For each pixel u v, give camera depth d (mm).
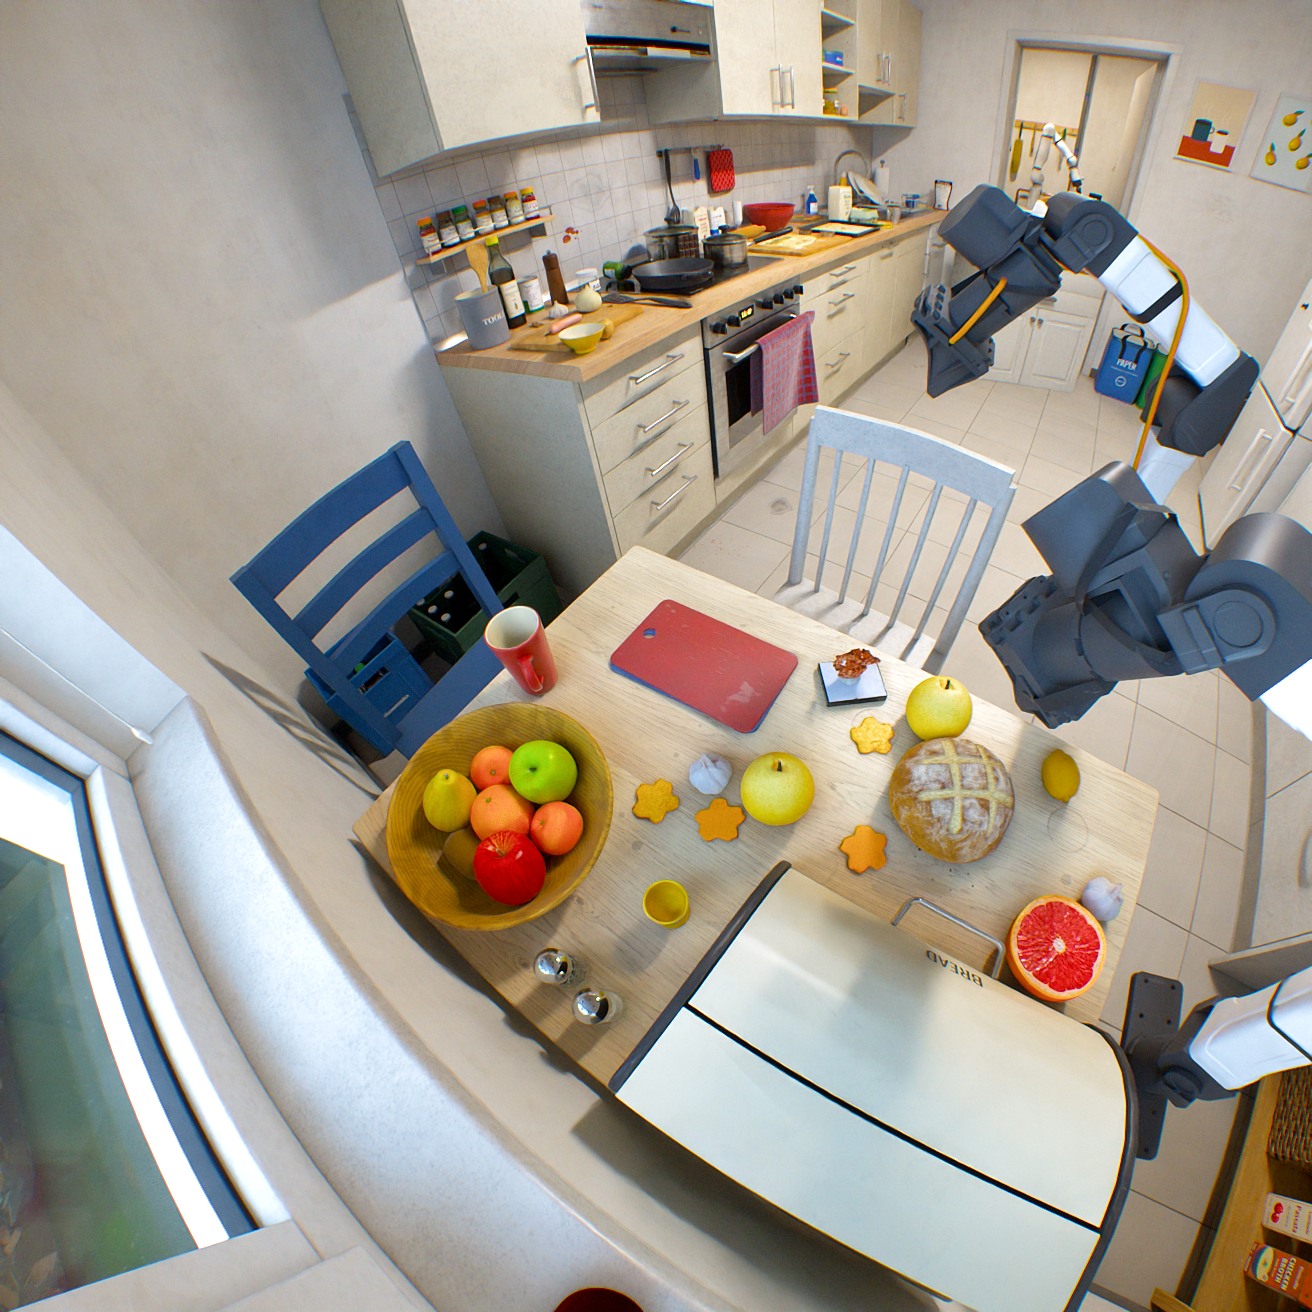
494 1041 413
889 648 1068
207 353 844
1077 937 418
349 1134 251
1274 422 1219
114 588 513
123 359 701
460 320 1316
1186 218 1655
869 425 853
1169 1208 597
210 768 446
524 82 773
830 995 344
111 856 337
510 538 1918
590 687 747
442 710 1113
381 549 922
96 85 389
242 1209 179
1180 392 387
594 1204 244
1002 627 330
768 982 353
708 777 603
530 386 1196
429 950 522
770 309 1484
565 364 1075
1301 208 1222
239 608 1193
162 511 921
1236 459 1513
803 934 389
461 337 1341
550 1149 283
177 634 682
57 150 405
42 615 342
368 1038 292
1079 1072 286
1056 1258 189
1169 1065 290
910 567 982
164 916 331
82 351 625
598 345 1127
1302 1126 494
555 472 1417
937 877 533
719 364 1465
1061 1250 191
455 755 648
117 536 728
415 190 989
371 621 954
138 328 695
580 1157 297
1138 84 1605
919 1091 286
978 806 497
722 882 567
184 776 444
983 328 423
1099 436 2270
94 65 368
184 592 1039
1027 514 1930
